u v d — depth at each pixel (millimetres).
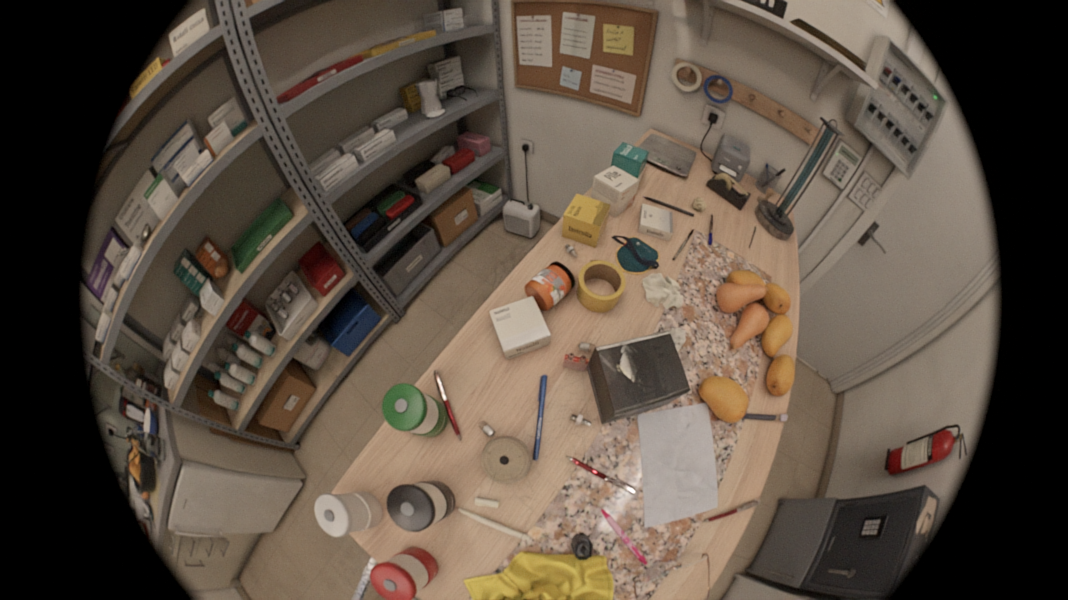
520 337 485
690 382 475
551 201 1781
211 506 345
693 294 577
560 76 1051
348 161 845
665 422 438
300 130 789
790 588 429
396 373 1380
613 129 1150
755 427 416
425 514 274
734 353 500
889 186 404
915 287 476
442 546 325
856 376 989
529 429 443
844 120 432
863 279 751
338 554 789
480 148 1510
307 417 1111
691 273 607
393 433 428
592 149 1307
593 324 544
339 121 939
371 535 317
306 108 750
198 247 522
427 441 425
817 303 1055
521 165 1677
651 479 387
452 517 356
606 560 310
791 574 433
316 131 865
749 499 341
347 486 362
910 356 566
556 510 367
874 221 569
